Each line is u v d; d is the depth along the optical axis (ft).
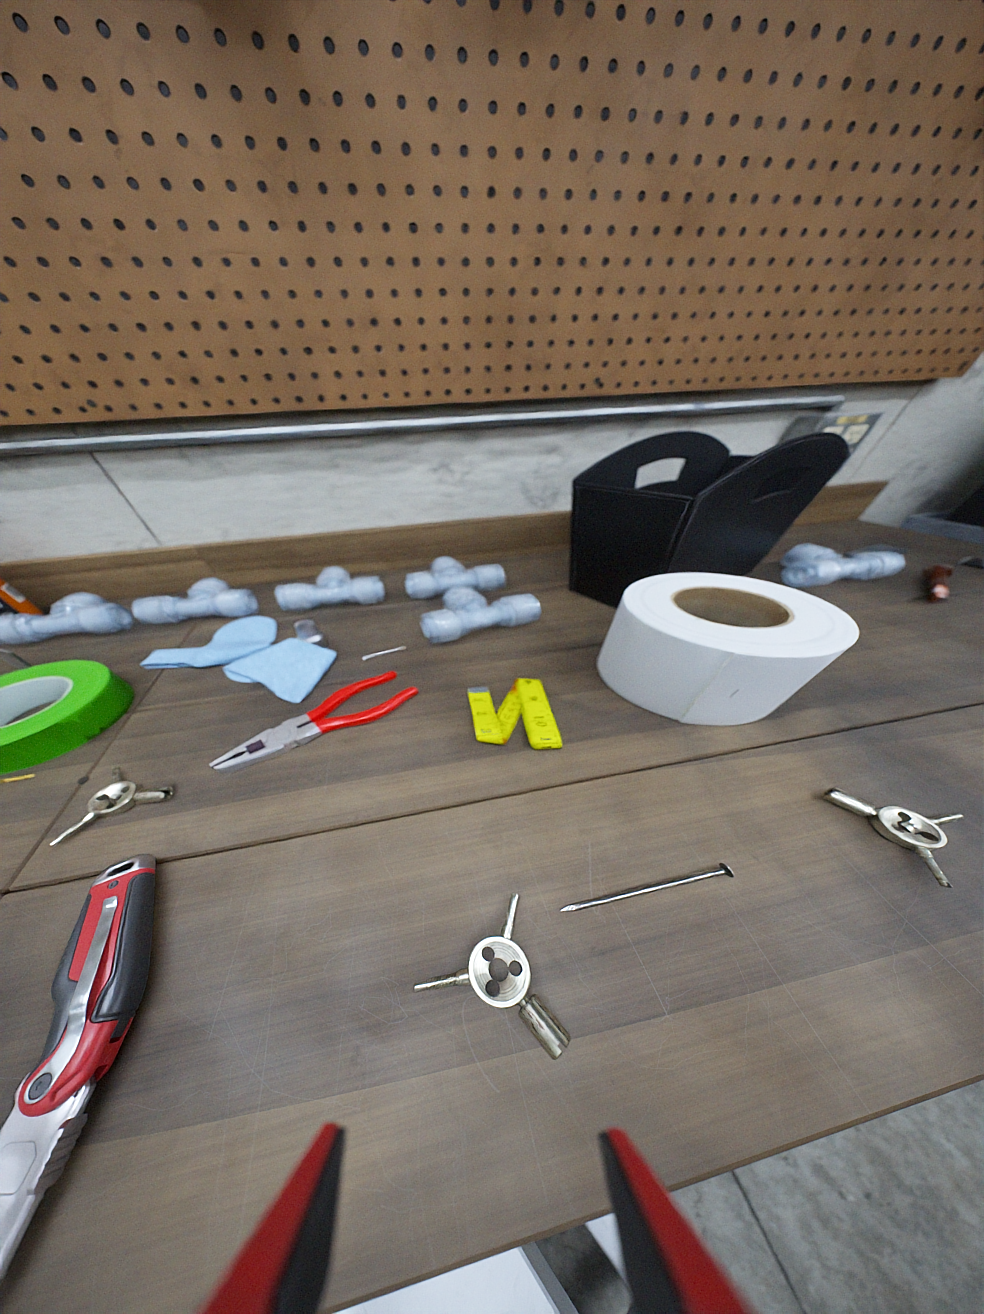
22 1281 0.381
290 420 1.488
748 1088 0.466
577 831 0.754
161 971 0.591
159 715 1.111
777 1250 1.647
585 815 0.782
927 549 1.952
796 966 0.562
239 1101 0.475
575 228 1.183
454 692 1.140
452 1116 0.457
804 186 1.210
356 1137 0.447
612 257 1.251
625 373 1.524
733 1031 0.508
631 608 0.952
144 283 1.101
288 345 1.264
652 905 0.638
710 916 0.621
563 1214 0.399
